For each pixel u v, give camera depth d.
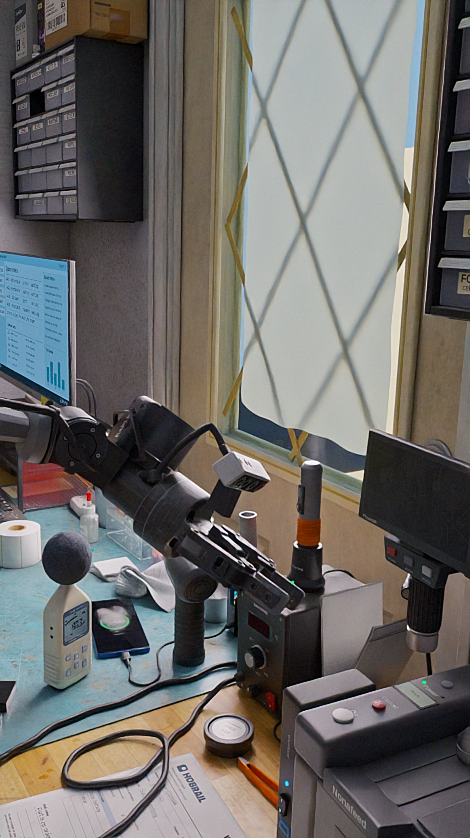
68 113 1.917
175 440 0.788
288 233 1.491
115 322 2.146
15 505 1.644
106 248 2.151
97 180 1.856
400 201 1.233
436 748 0.685
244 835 0.795
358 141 1.300
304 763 0.679
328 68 1.350
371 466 0.854
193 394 1.868
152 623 1.215
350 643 1.004
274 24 1.465
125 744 0.931
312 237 1.430
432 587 0.779
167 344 1.894
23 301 1.757
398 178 1.232
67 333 1.535
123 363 2.125
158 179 1.828
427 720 0.687
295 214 1.468
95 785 0.852
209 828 0.803
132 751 0.918
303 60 1.404
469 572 0.725
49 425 0.733
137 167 1.901
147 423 0.782
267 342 1.585
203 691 1.039
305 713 0.679
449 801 0.621
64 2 1.818
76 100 1.793
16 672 1.070
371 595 1.016
